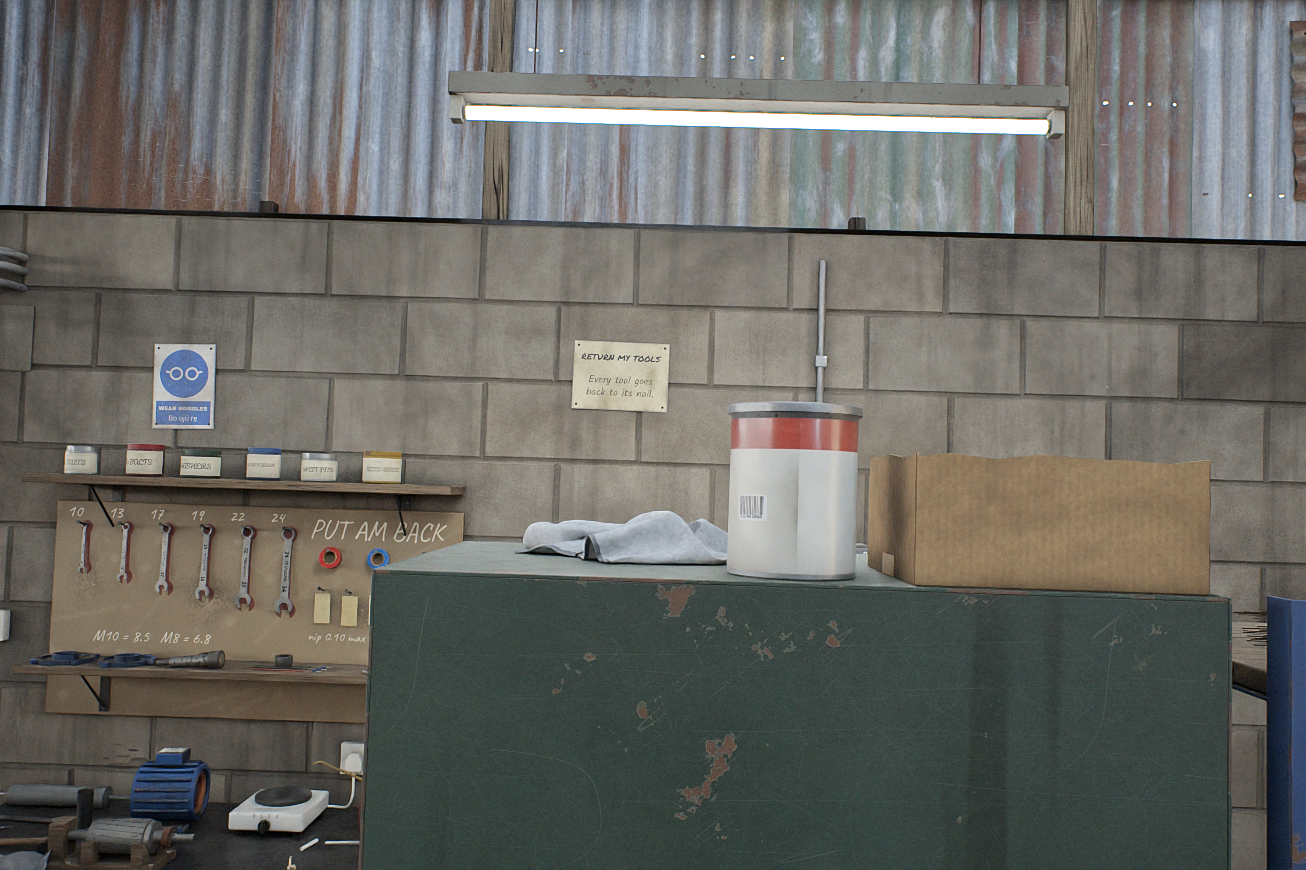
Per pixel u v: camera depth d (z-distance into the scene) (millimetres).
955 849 901
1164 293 3093
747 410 961
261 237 3141
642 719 910
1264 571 3055
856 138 3206
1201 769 901
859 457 3085
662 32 3233
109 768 3081
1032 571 923
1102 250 3106
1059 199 3186
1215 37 3198
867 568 1102
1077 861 899
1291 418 3071
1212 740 902
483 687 913
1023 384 3092
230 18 3248
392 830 909
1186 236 3175
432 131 3237
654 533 1081
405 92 3242
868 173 3202
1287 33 3206
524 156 3221
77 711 3068
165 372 3122
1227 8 3212
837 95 2088
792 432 942
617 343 3106
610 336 3111
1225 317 3087
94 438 3120
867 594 912
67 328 3136
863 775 905
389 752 912
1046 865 900
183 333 3130
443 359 3115
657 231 3126
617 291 3118
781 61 3229
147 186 3226
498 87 2099
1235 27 3207
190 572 3082
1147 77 3203
